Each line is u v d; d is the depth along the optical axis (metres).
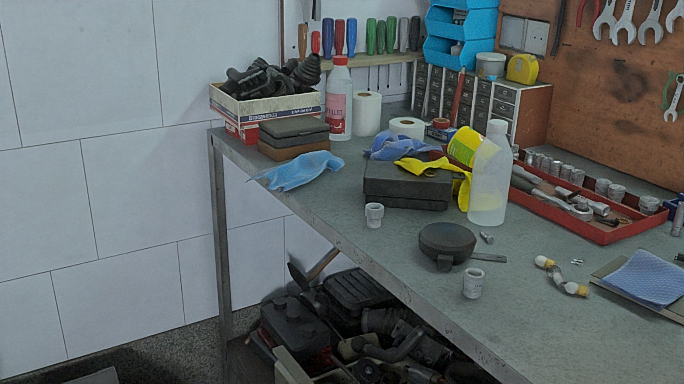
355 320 1.852
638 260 0.942
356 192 1.236
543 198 1.203
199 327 1.813
